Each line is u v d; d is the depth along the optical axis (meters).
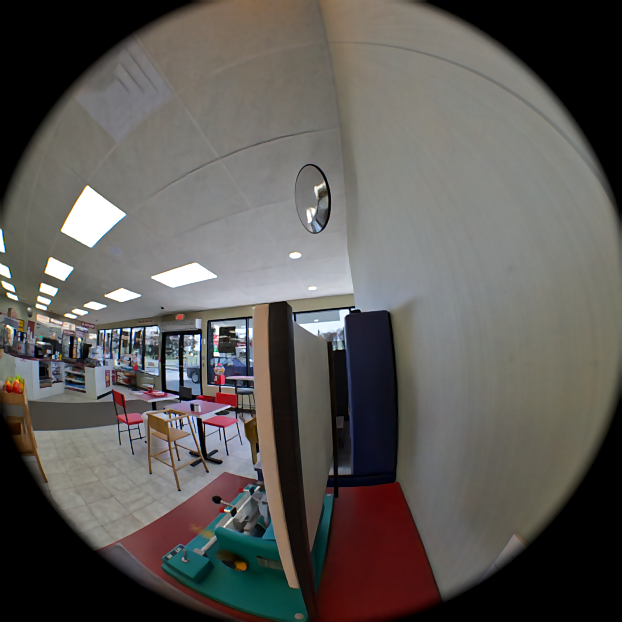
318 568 0.123
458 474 0.151
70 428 0.902
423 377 0.344
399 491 0.361
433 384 0.294
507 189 0.085
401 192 0.342
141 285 2.869
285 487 0.088
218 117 0.707
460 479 0.142
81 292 2.561
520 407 0.086
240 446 2.244
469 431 0.160
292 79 0.544
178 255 2.170
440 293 0.263
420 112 0.156
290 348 0.115
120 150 0.612
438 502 0.170
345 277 3.364
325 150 1.062
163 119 0.575
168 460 1.437
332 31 0.202
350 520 0.281
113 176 0.775
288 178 1.306
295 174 1.271
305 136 0.945
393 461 0.479
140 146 0.677
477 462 0.123
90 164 0.539
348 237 1.987
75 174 0.502
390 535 0.198
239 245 2.178
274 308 0.118
